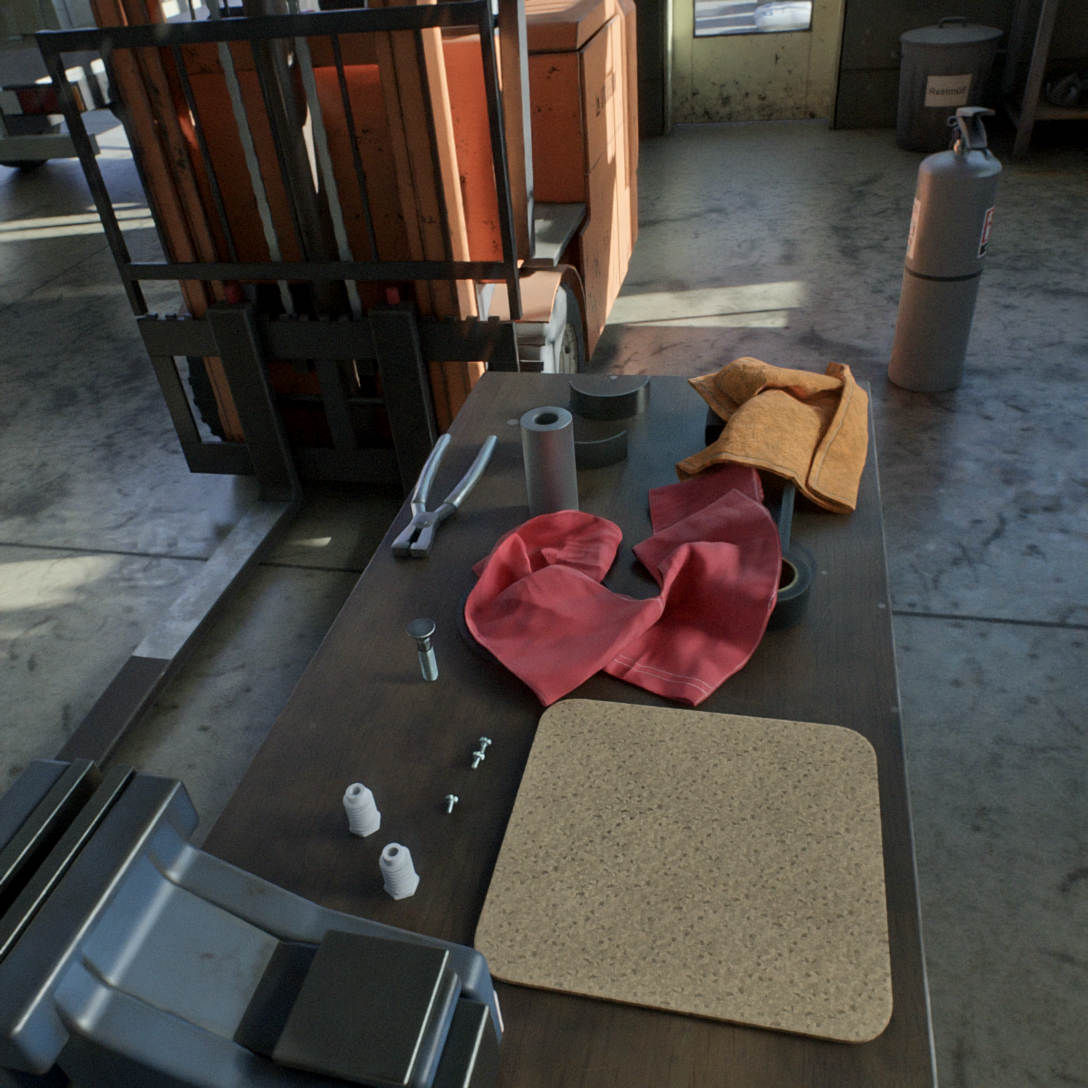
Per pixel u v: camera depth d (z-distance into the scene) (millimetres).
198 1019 404
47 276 4263
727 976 520
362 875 598
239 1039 405
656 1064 490
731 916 548
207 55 2005
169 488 2665
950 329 2610
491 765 660
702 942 537
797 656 719
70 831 423
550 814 617
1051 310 3078
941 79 4350
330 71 2013
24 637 2182
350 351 2199
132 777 451
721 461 869
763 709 680
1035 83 4137
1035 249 3500
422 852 607
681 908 555
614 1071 489
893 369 2770
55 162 6097
